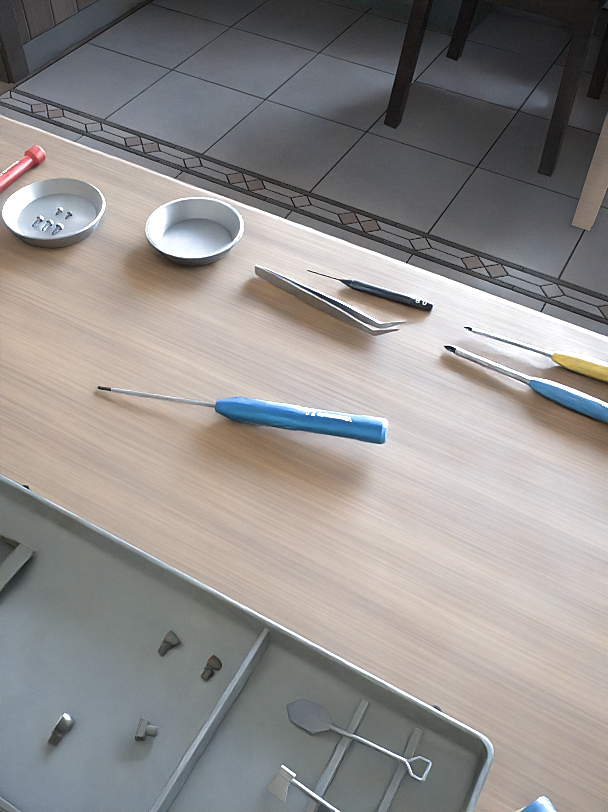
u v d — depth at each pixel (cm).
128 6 243.2
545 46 236.1
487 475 44.8
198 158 194.9
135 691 36.3
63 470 44.4
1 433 45.9
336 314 52.2
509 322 52.8
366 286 53.8
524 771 34.8
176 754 34.6
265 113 208.7
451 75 223.8
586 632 39.0
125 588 39.6
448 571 40.9
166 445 45.6
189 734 35.2
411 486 44.2
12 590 39.4
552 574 41.0
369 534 42.2
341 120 207.4
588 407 47.0
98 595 39.3
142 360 49.8
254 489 43.9
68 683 36.5
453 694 36.9
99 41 231.4
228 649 37.7
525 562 41.4
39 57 219.9
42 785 33.7
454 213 183.3
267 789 33.6
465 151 199.6
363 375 49.4
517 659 38.0
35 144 64.7
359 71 223.9
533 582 40.7
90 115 206.4
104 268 55.2
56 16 219.6
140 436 46.0
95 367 49.3
